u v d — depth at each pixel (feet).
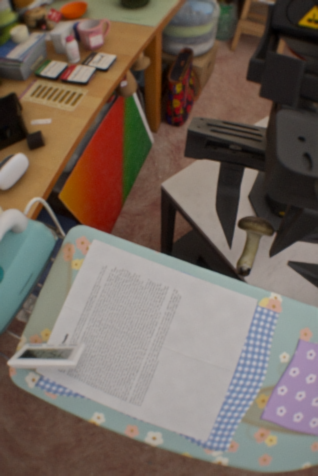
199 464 3.794
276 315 1.824
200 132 0.732
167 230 3.394
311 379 1.672
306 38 0.600
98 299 1.841
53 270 1.901
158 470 3.749
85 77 3.025
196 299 1.855
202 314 1.823
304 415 1.585
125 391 1.647
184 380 1.679
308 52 0.703
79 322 1.786
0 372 4.198
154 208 5.280
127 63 3.211
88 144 4.022
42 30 3.551
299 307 1.844
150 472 3.733
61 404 1.600
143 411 1.605
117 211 5.140
